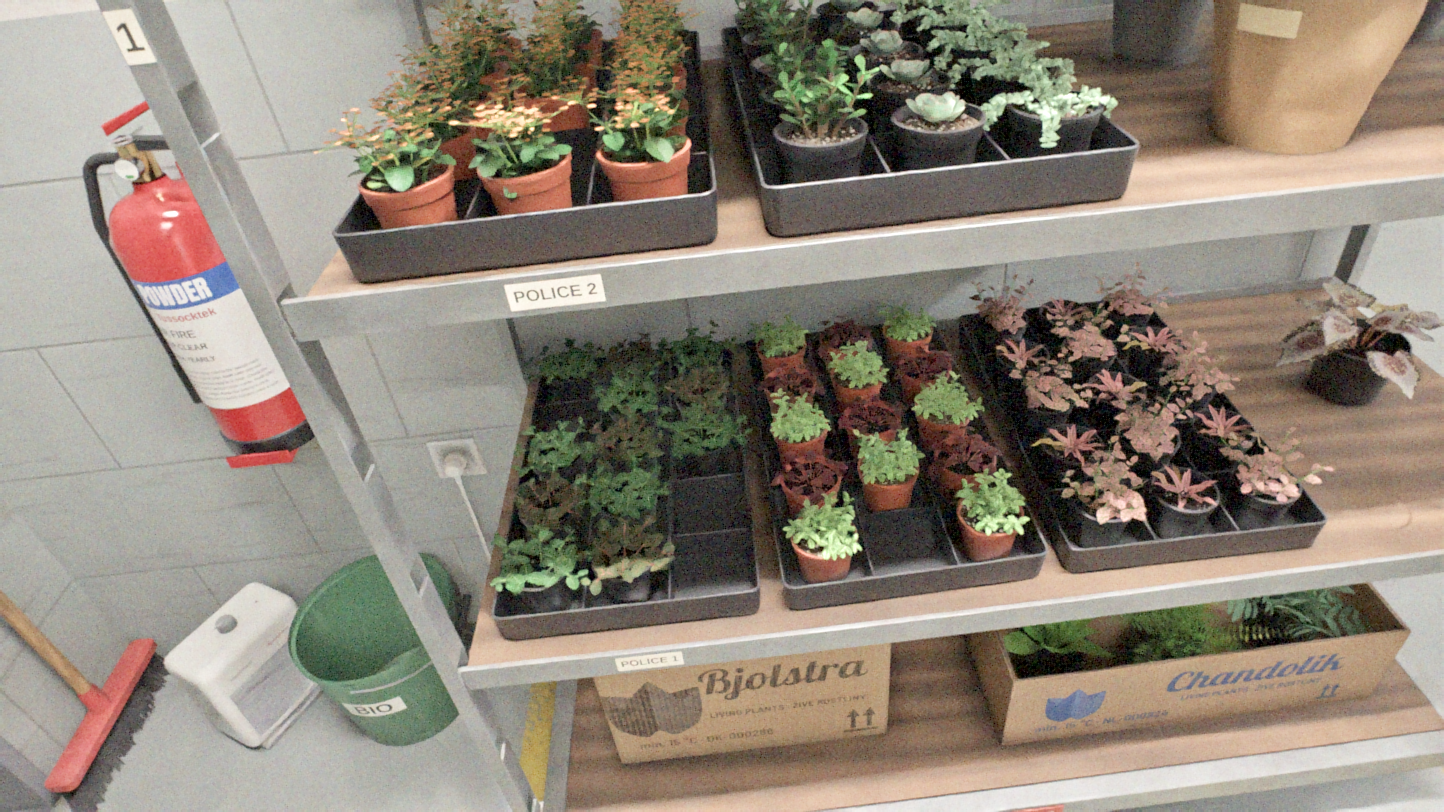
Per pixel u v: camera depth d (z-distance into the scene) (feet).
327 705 5.168
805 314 4.331
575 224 2.038
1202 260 4.314
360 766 4.820
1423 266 4.443
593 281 1.984
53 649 4.574
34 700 4.708
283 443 3.893
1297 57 2.099
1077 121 2.034
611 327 4.289
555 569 2.901
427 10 3.330
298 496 4.811
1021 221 1.975
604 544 3.024
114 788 4.823
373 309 1.984
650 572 2.964
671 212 2.038
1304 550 3.007
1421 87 2.587
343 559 5.144
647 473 3.213
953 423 3.441
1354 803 4.187
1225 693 3.852
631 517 3.145
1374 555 2.961
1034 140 2.104
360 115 3.556
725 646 2.863
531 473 3.632
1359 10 1.975
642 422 3.524
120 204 3.281
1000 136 2.320
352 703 4.530
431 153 2.121
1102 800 3.745
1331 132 2.220
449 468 4.587
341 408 2.231
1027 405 3.501
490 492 4.901
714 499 3.465
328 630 4.942
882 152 2.317
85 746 4.695
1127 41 2.965
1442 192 2.012
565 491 3.228
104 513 4.780
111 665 5.304
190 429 4.470
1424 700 3.949
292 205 3.770
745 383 4.107
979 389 3.917
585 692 4.395
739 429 3.751
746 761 4.016
